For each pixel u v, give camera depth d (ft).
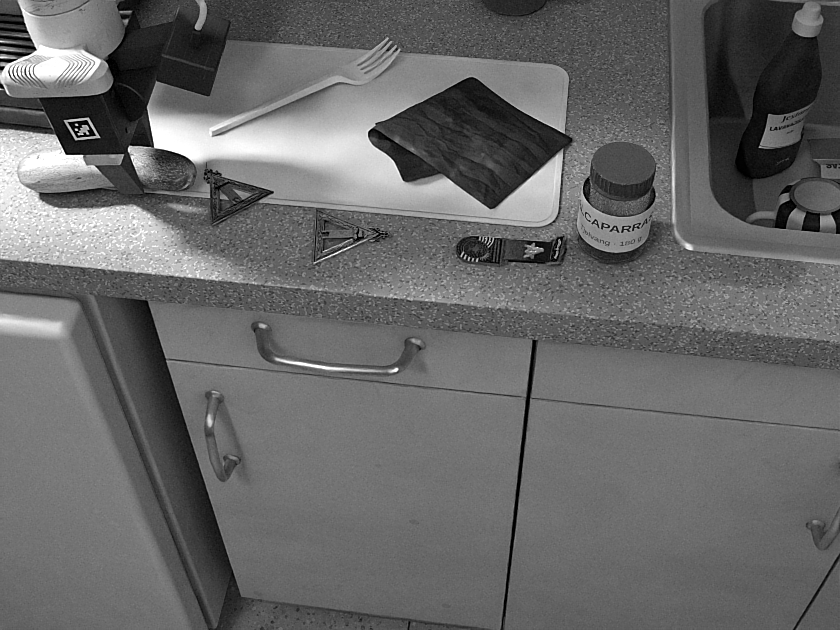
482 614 4.998
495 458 3.972
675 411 3.603
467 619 5.062
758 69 4.297
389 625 5.652
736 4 4.106
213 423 3.870
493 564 4.606
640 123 3.626
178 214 3.379
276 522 4.588
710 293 3.148
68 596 4.928
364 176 3.468
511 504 4.206
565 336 3.179
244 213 3.378
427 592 4.900
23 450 3.940
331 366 3.443
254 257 3.259
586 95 3.722
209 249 3.283
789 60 3.856
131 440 4.025
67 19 2.821
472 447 3.937
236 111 3.680
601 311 3.109
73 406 3.657
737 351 3.123
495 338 3.441
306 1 4.095
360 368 3.438
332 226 3.337
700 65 3.810
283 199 3.406
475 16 4.020
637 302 3.129
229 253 3.271
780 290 3.152
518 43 3.912
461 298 3.147
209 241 3.304
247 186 3.431
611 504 4.106
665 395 3.545
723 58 4.277
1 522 4.433
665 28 3.963
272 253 3.269
